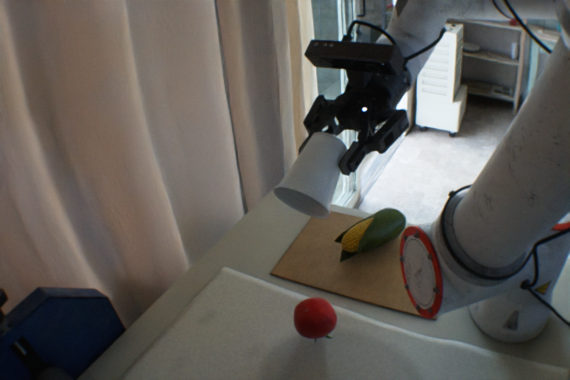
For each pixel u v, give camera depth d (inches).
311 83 49.79
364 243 26.91
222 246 30.45
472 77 149.19
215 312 24.73
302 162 17.62
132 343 22.65
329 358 21.20
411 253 18.89
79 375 20.47
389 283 25.62
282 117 44.97
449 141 118.47
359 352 21.35
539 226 11.43
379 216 27.88
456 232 15.22
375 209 92.00
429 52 21.56
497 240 13.02
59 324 18.92
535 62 110.26
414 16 19.27
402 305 23.88
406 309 23.56
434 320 22.70
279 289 26.17
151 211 29.77
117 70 24.14
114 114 25.22
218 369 20.95
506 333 20.04
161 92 32.49
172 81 32.40
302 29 46.29
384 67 16.99
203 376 20.55
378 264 27.26
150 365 21.15
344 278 26.43
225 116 36.61
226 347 22.30
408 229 18.87
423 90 116.95
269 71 41.45
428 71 112.50
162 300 25.86
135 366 21.03
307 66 48.71
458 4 18.20
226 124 37.02
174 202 37.35
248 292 26.11
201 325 23.83
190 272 28.15
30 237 21.08
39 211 21.05
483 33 137.22
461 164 106.25
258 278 27.28
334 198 97.14
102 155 26.39
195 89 33.47
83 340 20.63
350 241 27.06
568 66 7.71
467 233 14.36
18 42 19.38
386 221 27.71
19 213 20.16
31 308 17.35
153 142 33.26
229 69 38.71
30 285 23.21
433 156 111.10
